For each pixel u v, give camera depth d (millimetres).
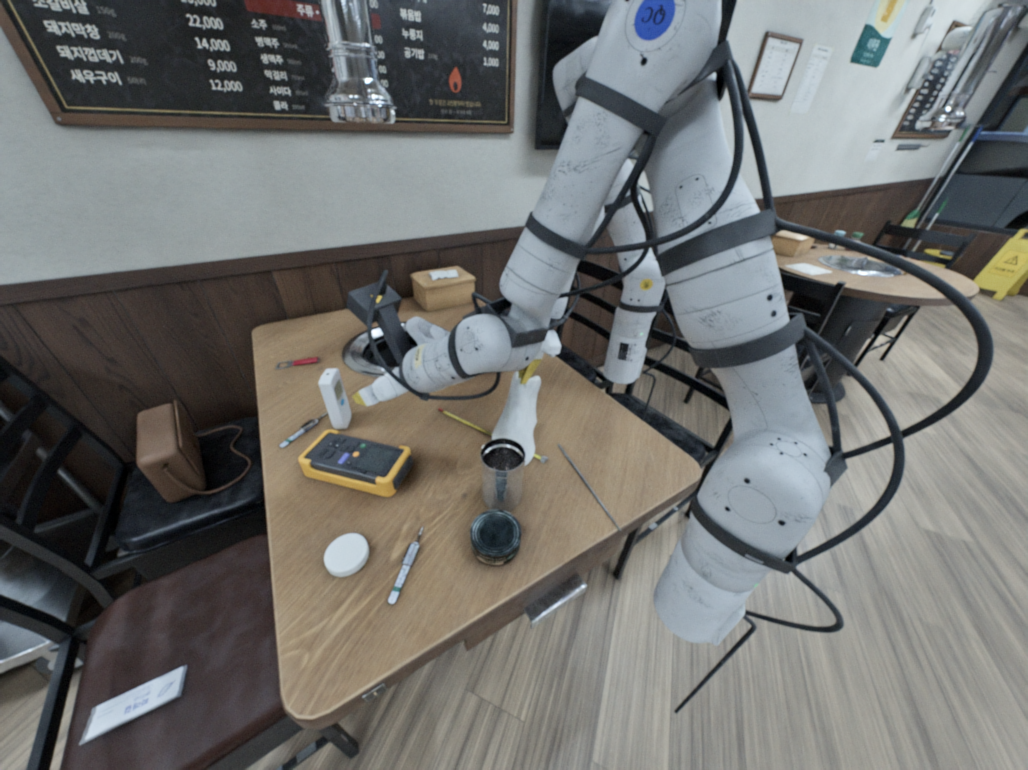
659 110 331
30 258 942
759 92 1938
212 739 616
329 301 1366
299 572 577
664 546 1409
